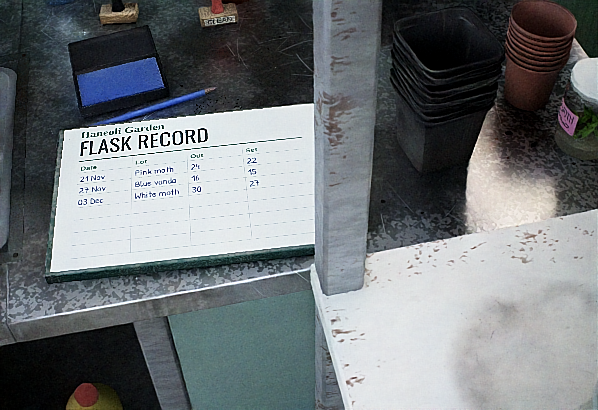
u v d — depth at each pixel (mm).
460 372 515
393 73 817
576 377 508
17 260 788
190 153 862
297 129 882
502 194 829
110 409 1218
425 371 516
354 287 557
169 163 853
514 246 581
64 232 794
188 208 811
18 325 745
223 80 961
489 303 549
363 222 505
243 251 773
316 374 684
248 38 1014
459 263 573
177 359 914
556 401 498
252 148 864
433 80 735
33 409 1443
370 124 442
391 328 539
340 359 525
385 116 911
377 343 532
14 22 1060
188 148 867
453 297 554
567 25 856
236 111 904
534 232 589
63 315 747
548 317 540
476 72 747
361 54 404
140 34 1023
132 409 1441
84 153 867
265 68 973
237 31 1024
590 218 597
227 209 808
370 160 466
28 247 800
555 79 882
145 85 938
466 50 811
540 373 512
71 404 1220
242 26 1031
